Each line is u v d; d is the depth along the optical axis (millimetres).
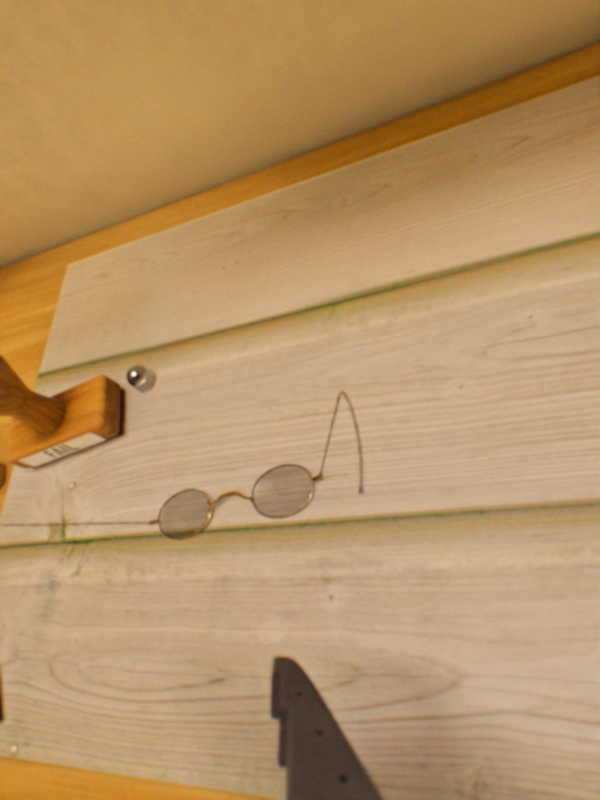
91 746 196
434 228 224
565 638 147
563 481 163
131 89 258
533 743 141
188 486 225
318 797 78
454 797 143
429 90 254
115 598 218
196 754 178
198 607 200
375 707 160
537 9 221
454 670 155
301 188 270
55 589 234
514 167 218
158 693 193
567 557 155
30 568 245
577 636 146
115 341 285
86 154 293
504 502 168
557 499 162
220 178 305
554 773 137
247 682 180
